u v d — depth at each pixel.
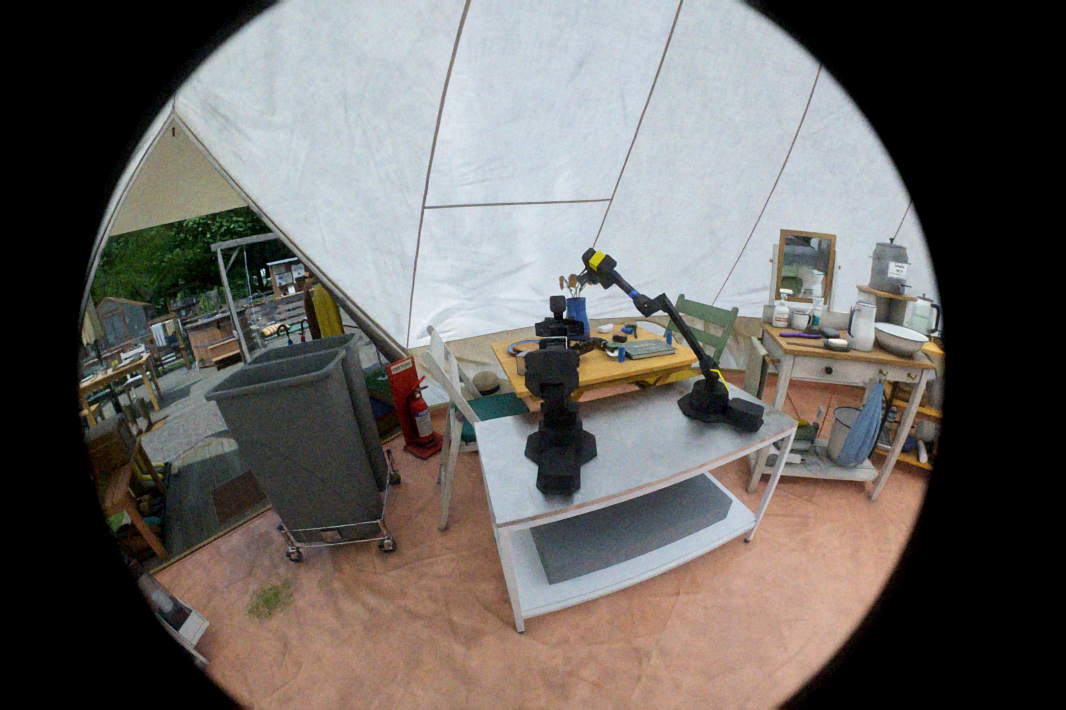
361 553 1.238
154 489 1.473
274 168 0.998
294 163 0.960
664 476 0.740
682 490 1.115
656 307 0.981
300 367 1.124
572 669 0.752
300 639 0.819
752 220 1.304
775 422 0.855
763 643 0.658
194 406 2.982
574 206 1.259
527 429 1.023
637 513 1.052
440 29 0.537
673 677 0.658
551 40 0.596
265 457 0.972
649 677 0.679
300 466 1.015
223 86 0.662
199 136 0.876
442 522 1.351
